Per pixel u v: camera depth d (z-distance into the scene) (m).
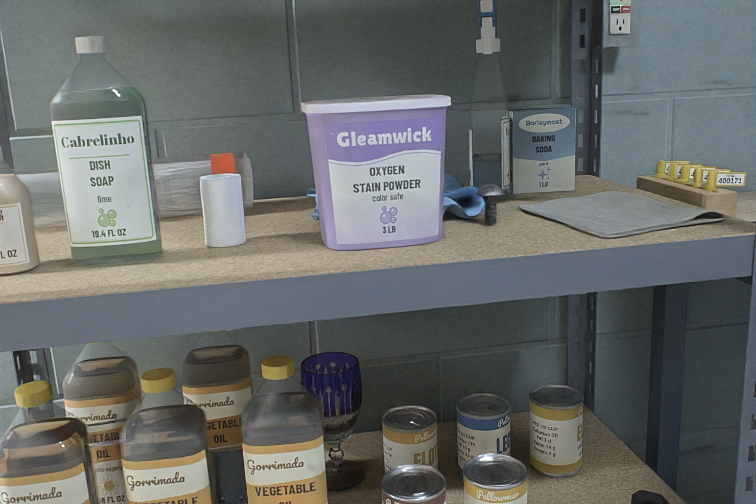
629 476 1.047
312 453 0.812
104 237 0.733
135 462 0.782
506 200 0.992
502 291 0.715
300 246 0.789
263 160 1.110
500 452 1.030
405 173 0.744
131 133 0.717
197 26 1.052
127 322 0.660
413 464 0.899
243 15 1.059
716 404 1.351
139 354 1.146
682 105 1.205
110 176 0.720
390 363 1.223
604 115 1.186
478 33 1.122
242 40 1.067
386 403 1.237
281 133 1.106
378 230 0.754
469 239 0.783
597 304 1.262
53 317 0.647
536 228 0.819
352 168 0.733
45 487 0.768
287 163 1.118
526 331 1.250
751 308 0.766
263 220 0.939
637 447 1.343
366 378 1.220
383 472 1.090
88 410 0.943
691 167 1.097
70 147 0.711
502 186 0.982
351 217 0.747
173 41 1.051
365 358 1.211
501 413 1.018
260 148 1.106
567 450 1.045
